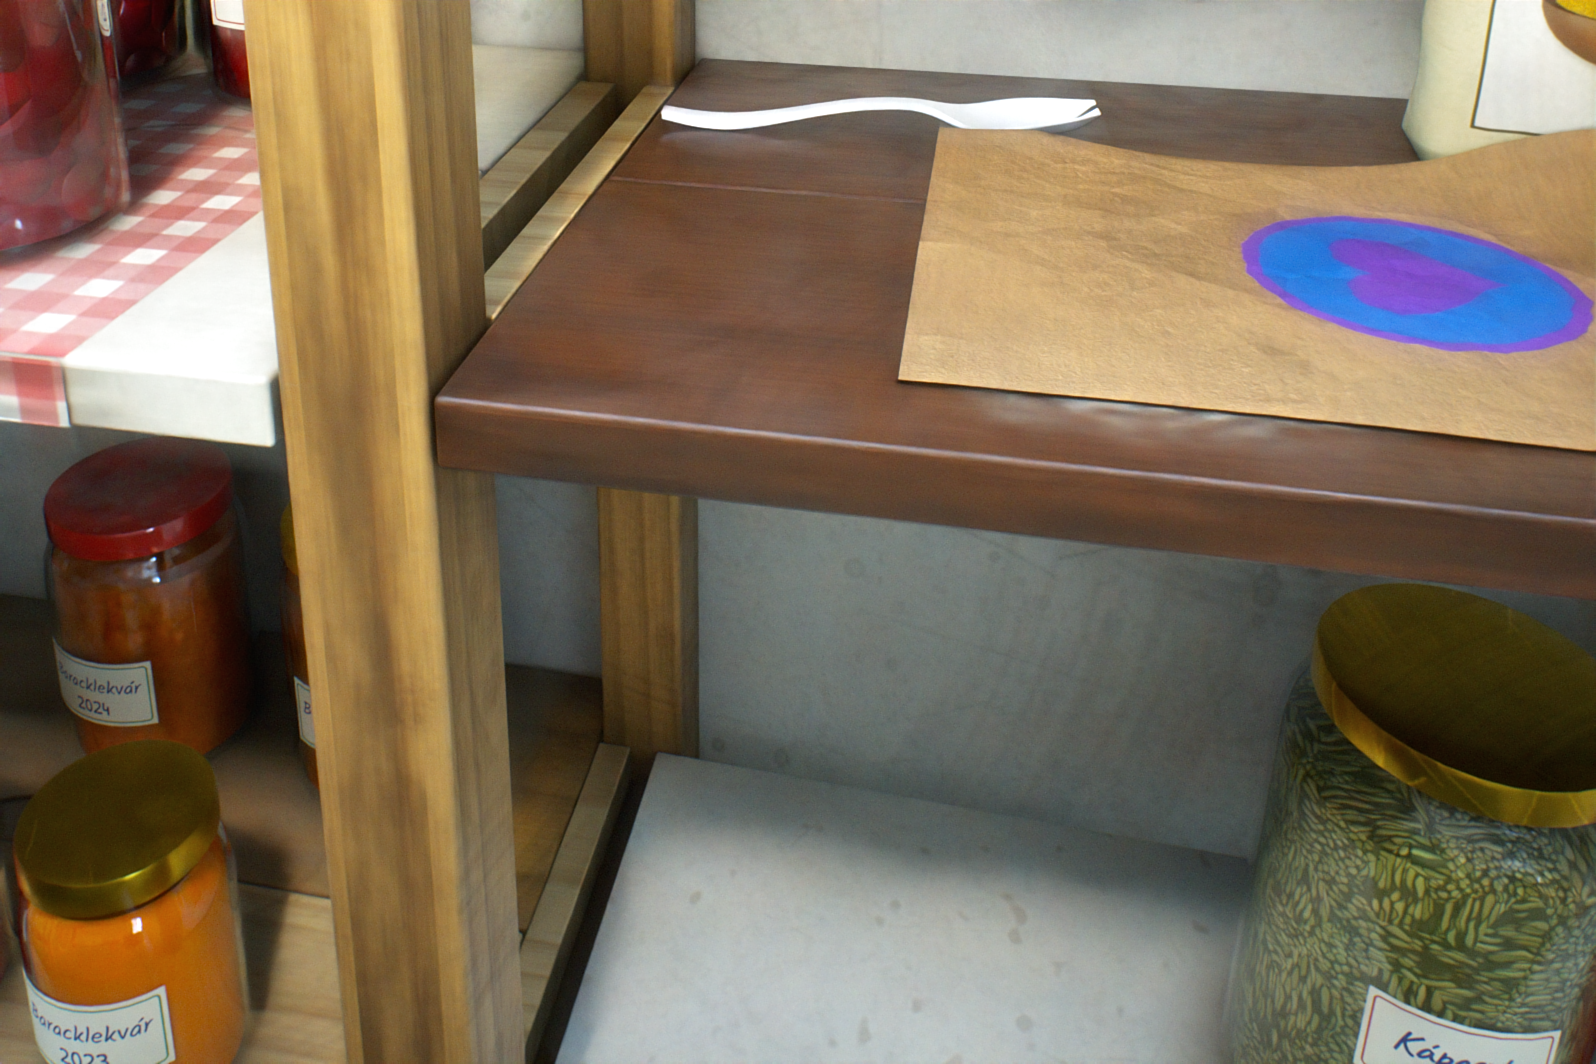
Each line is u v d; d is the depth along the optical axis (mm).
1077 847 643
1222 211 457
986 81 598
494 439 345
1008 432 331
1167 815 701
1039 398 346
